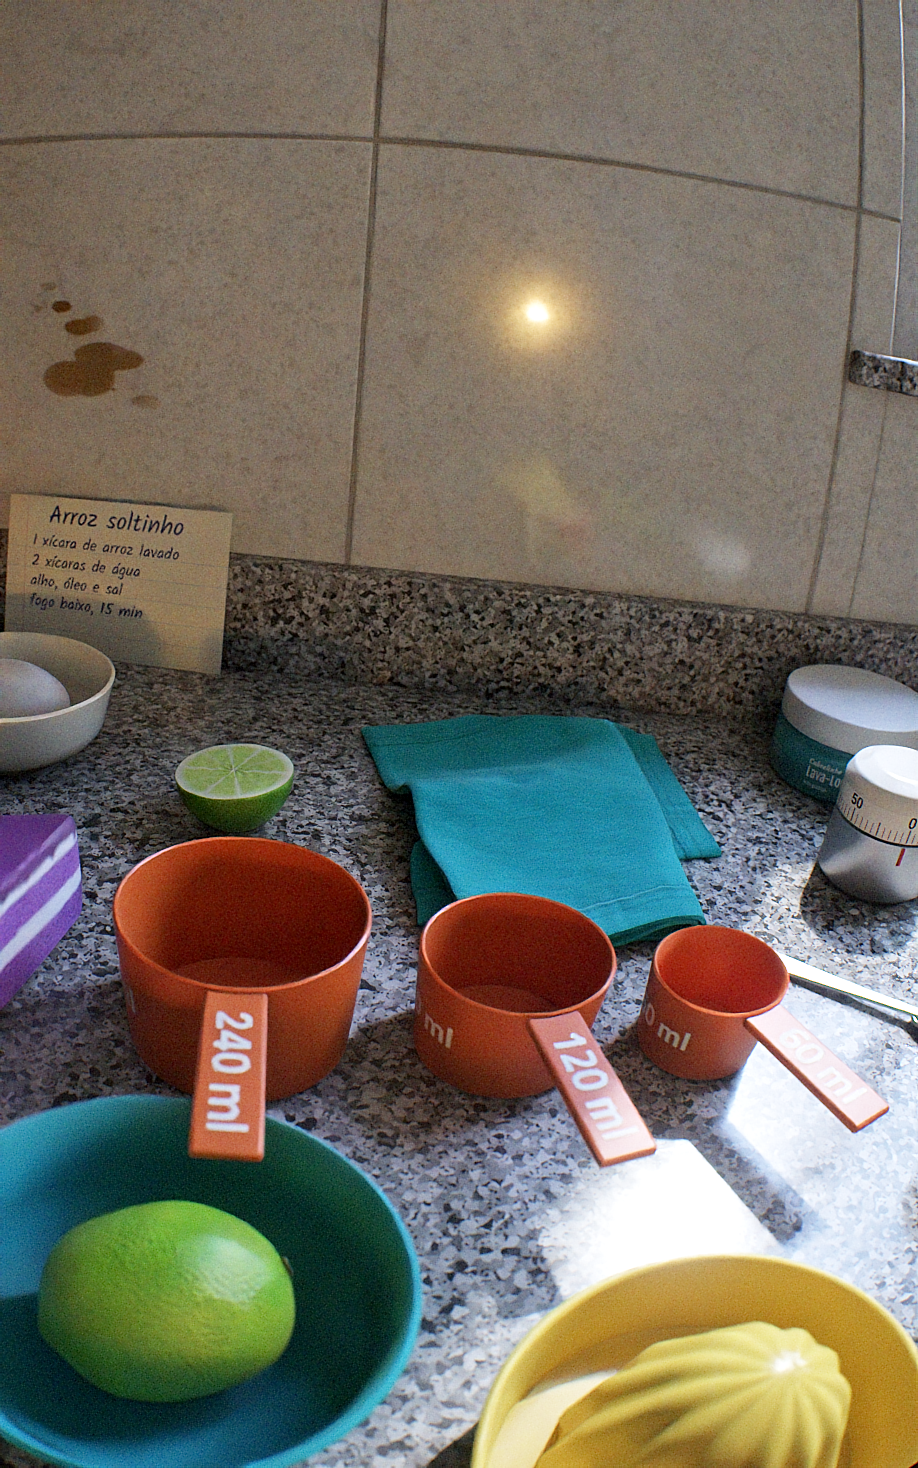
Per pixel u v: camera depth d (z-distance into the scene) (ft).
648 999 0.965
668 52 1.580
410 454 1.894
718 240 1.676
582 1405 0.482
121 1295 0.496
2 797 1.442
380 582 1.910
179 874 1.059
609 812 1.385
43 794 1.465
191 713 1.791
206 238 1.831
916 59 1.509
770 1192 0.741
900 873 1.194
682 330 1.739
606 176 1.678
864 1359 0.461
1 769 1.430
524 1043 0.871
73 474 2.014
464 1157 0.829
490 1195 0.778
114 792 1.494
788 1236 0.679
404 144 1.724
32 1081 0.886
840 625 1.786
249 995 0.825
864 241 1.618
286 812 1.479
